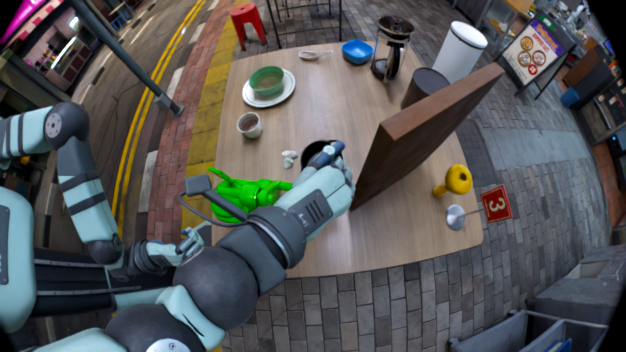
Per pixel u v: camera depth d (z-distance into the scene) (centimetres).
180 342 7.1
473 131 125.3
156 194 142.5
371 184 26.6
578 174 91.4
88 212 19.6
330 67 61.4
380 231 44.3
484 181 113.2
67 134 16.0
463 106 18.0
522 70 110.7
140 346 5.5
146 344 5.7
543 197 98.4
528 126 118.9
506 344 62.2
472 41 82.6
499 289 88.1
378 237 44.0
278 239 15.6
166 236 130.2
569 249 76.4
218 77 174.0
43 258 19.9
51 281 19.6
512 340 61.8
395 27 38.9
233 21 148.7
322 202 19.6
